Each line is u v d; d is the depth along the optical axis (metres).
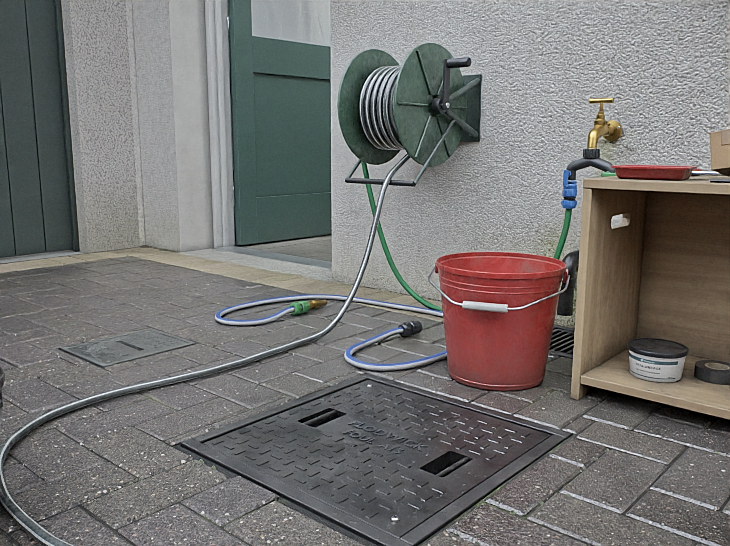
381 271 2.448
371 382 1.521
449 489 1.054
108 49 3.192
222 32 3.255
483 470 1.116
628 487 1.058
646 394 1.318
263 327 1.956
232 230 3.443
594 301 1.410
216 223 3.366
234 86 3.304
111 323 1.997
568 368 1.614
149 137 3.308
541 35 1.933
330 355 1.704
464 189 2.172
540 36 1.935
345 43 2.416
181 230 3.257
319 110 3.719
